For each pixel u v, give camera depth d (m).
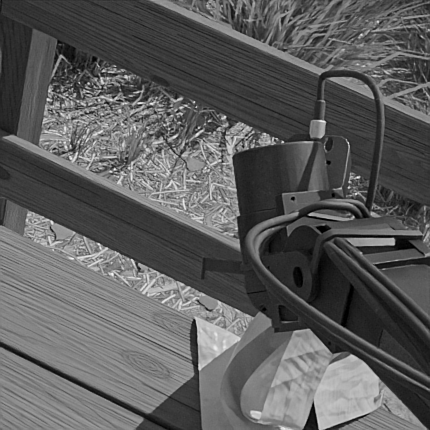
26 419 0.898
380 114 0.646
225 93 1.551
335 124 1.511
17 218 2.012
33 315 0.984
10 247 1.041
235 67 1.518
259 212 0.652
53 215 1.844
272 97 1.525
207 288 1.808
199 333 1.010
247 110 1.555
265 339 1.043
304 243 0.599
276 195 0.641
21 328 0.969
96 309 1.010
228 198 2.517
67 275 1.033
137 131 2.618
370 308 0.549
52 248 2.246
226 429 0.941
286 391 0.868
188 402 0.955
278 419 0.869
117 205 1.771
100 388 0.942
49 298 1.005
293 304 0.471
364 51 2.995
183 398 0.957
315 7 3.024
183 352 0.998
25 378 0.929
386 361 0.453
